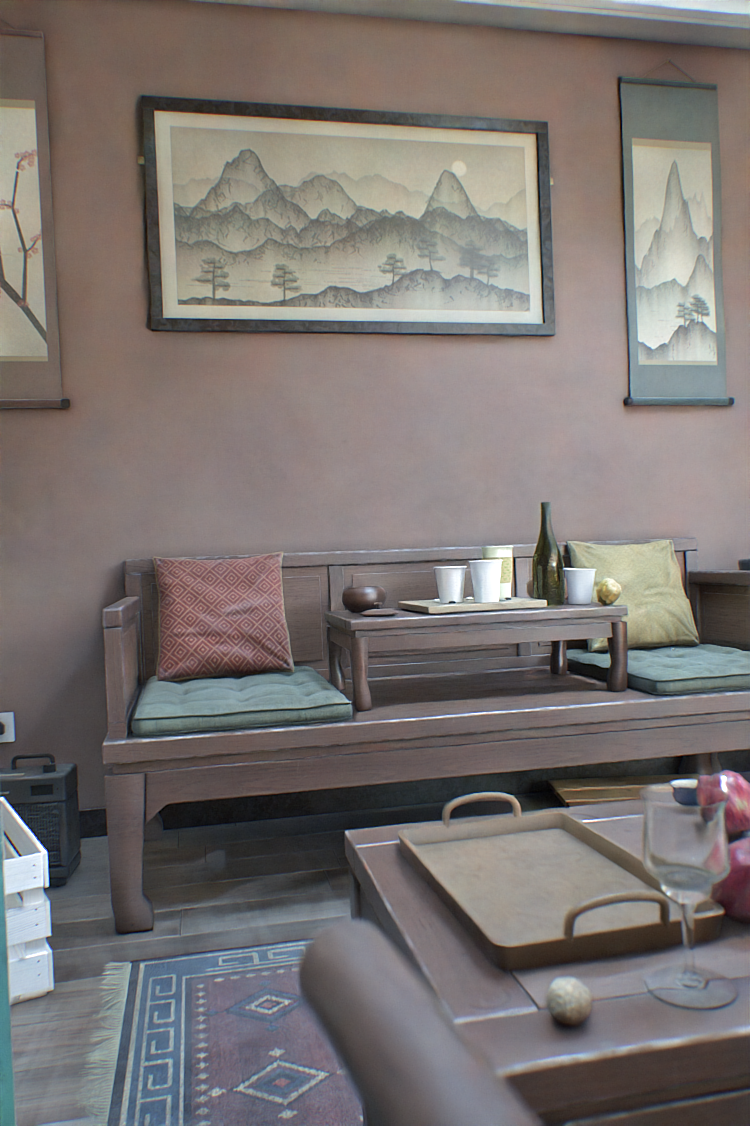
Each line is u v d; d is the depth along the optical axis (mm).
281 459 2753
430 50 2839
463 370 2871
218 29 2701
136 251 2657
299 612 2709
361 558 2736
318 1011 289
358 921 318
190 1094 1332
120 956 1825
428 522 2852
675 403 3001
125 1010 1597
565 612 2259
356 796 2799
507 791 2903
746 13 3060
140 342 2662
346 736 2013
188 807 2692
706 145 3027
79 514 2631
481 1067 236
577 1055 659
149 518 2672
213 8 2697
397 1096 234
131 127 2651
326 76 2770
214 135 2692
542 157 2894
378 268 2801
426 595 2791
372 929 314
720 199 3039
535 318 2912
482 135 2868
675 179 3004
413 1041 246
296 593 2706
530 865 1043
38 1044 1501
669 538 3028
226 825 2704
